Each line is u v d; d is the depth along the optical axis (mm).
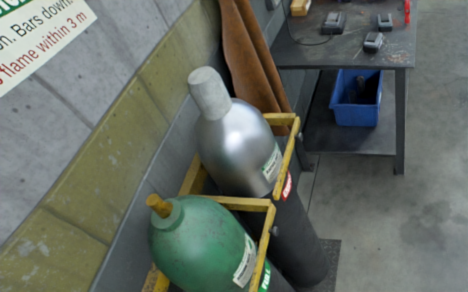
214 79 834
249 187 1068
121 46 721
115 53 706
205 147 930
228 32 1133
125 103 754
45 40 555
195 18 1005
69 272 617
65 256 609
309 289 1883
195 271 759
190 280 771
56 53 575
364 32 1709
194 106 1066
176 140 983
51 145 576
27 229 541
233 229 856
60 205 597
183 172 1030
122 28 717
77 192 633
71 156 616
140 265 828
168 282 897
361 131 2268
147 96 832
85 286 653
